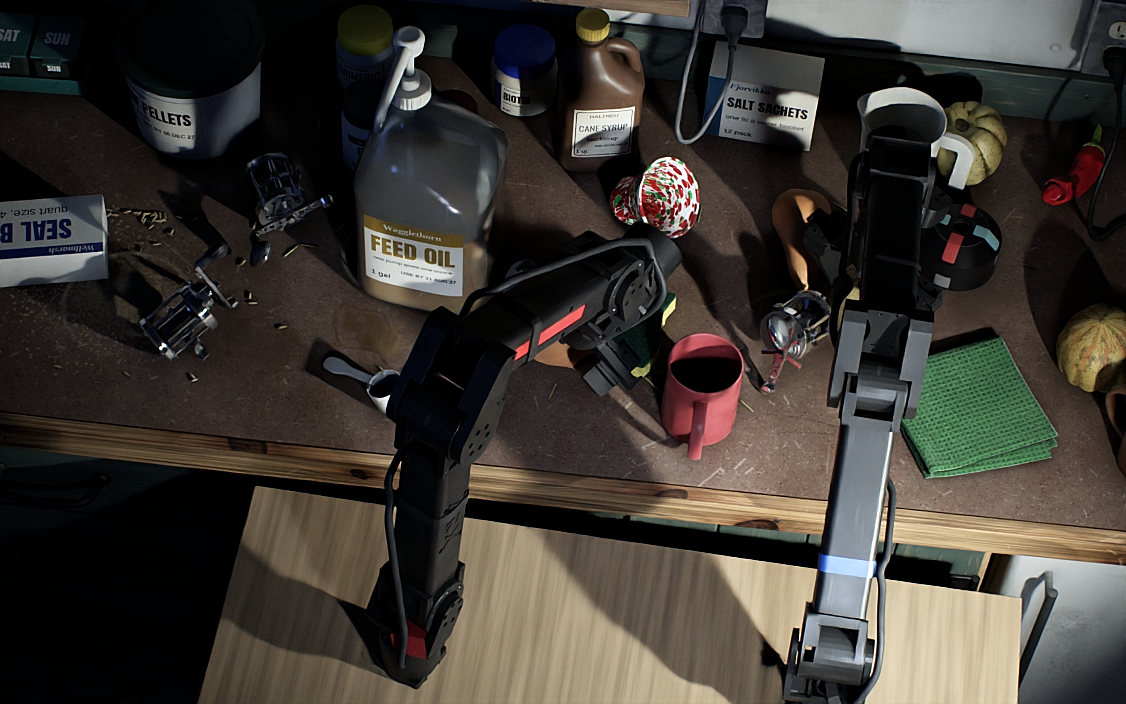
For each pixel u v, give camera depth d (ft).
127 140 9.166
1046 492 8.349
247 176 8.916
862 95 9.420
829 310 8.587
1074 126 9.409
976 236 8.790
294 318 8.680
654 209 8.994
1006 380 8.588
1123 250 9.032
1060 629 8.877
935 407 8.505
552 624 7.984
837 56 9.260
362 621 7.961
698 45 9.292
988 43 9.184
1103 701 9.279
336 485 8.573
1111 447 8.476
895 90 8.966
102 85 9.334
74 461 8.629
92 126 9.203
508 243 8.931
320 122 9.259
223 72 8.820
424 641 7.608
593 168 9.126
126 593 9.360
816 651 7.478
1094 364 8.454
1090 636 8.897
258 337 8.621
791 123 9.159
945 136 8.829
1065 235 9.065
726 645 7.961
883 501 7.452
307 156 9.151
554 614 8.007
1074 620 8.816
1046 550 8.307
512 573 8.098
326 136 9.216
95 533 9.018
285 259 8.843
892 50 9.271
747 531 8.541
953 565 8.588
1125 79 9.238
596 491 8.290
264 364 8.550
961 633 8.021
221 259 8.831
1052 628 8.876
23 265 8.625
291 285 8.771
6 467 8.711
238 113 8.993
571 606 8.029
